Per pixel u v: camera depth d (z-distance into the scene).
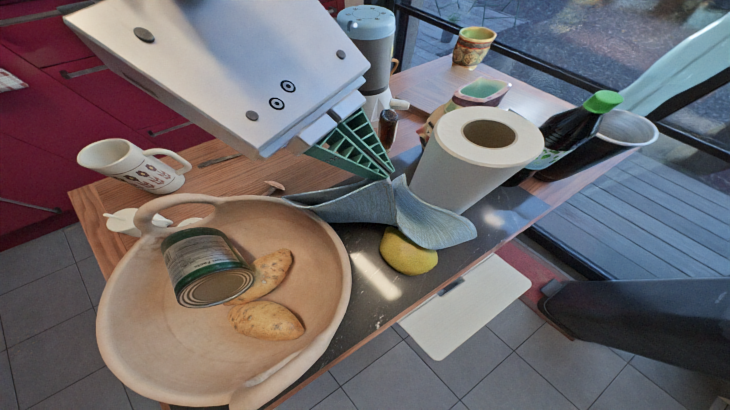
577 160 0.339
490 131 0.185
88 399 0.829
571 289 0.930
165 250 0.249
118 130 0.879
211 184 0.414
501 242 0.365
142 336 0.229
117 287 0.233
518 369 0.887
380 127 0.382
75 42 0.640
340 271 0.268
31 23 0.577
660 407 0.835
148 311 0.249
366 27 0.310
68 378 0.858
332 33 0.127
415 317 0.582
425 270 0.288
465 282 0.626
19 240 1.084
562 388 0.860
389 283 0.329
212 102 0.103
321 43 0.124
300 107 0.123
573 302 0.839
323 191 0.194
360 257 0.348
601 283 0.846
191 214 0.384
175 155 0.358
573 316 0.818
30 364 0.878
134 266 0.249
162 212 0.385
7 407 0.815
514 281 0.629
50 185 0.915
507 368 0.888
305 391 0.847
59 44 0.628
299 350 0.228
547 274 1.060
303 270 0.326
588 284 0.891
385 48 0.346
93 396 0.833
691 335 0.512
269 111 0.115
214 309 0.295
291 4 0.114
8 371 0.866
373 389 0.852
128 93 0.800
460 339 0.559
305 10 0.118
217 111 0.104
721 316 0.477
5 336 0.923
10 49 0.593
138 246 0.250
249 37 0.107
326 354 0.286
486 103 0.284
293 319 0.254
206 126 0.120
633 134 0.320
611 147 0.297
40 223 1.069
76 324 0.946
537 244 1.138
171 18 0.092
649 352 0.653
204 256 0.231
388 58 0.367
